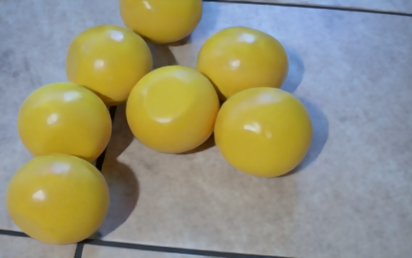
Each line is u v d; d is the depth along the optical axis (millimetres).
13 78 606
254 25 629
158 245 499
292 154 481
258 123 473
